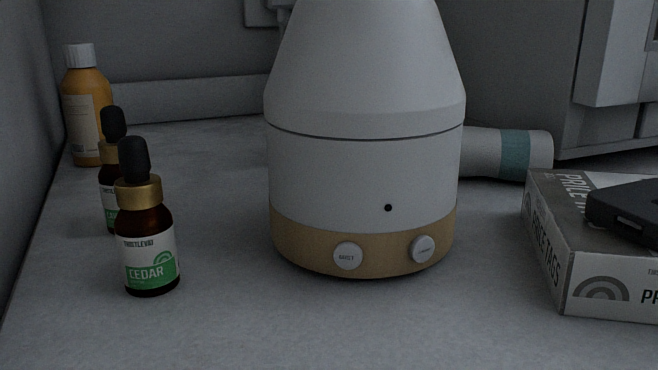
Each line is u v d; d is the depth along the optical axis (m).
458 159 0.273
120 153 0.235
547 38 0.414
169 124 0.598
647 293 0.227
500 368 0.205
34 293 0.259
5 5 0.368
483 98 0.500
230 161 0.464
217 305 0.248
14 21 0.391
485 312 0.242
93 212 0.356
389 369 0.205
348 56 0.231
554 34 0.407
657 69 0.392
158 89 0.590
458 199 0.375
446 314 0.240
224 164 0.455
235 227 0.332
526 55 0.438
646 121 0.441
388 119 0.230
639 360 0.210
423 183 0.249
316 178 0.247
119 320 0.237
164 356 0.213
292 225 0.266
